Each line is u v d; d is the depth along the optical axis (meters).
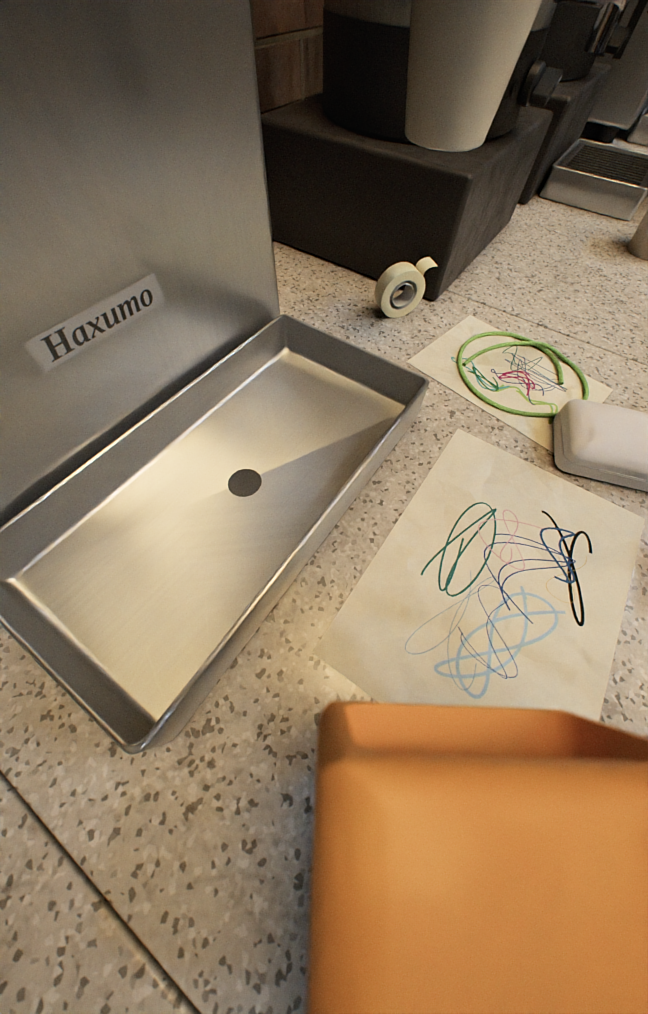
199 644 0.225
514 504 0.295
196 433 0.314
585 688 0.226
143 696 0.210
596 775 0.059
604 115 0.746
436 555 0.269
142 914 0.170
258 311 0.328
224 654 0.198
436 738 0.100
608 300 0.460
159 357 0.264
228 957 0.164
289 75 0.574
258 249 0.290
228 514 0.274
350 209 0.417
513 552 0.273
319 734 0.087
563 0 0.314
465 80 0.204
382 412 0.335
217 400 0.328
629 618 0.250
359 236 0.435
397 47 0.318
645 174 0.587
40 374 0.203
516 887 0.051
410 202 0.377
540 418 0.346
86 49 0.153
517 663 0.232
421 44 0.202
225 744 0.205
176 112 0.193
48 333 0.195
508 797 0.055
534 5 0.186
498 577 0.262
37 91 0.147
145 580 0.245
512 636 0.241
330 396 0.343
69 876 0.175
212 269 0.263
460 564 0.266
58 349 0.203
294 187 0.436
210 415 0.325
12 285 0.172
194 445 0.307
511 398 0.359
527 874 0.051
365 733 0.099
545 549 0.275
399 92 0.340
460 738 0.100
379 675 0.226
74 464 0.250
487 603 0.252
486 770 0.059
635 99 0.710
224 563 0.253
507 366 0.385
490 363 0.386
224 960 0.163
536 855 0.052
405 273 0.379
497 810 0.054
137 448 0.278
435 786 0.056
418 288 0.401
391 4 0.301
